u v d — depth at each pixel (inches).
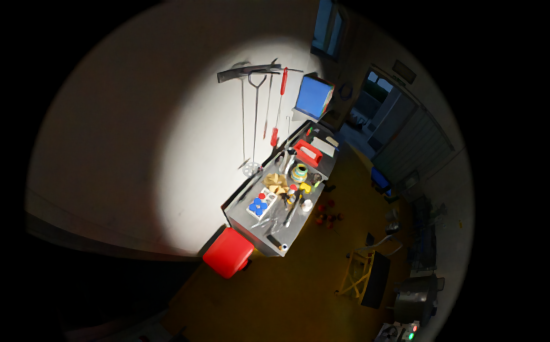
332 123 104.77
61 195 3.64
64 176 3.51
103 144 6.33
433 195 48.40
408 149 56.07
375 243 69.61
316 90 25.82
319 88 24.69
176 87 8.86
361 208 80.07
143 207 15.44
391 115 65.51
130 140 8.83
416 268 48.58
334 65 33.06
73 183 4.75
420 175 56.47
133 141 9.21
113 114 5.53
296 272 64.98
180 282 61.26
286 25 7.23
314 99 28.78
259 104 22.13
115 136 7.07
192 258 44.40
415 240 61.50
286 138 50.55
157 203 17.64
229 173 31.73
